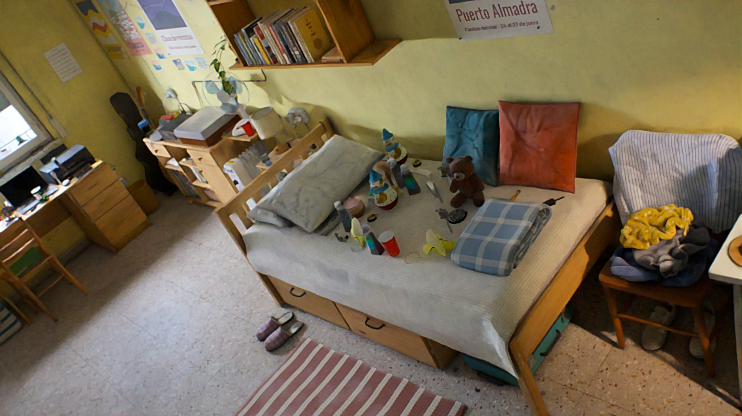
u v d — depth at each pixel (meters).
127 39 5.462
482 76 2.996
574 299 3.135
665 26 2.252
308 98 4.152
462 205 3.084
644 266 2.417
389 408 3.057
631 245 2.410
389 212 3.299
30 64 5.604
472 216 2.981
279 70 4.161
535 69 2.761
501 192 3.038
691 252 2.341
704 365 2.582
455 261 2.710
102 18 5.527
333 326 3.717
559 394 2.749
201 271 4.858
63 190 5.353
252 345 3.886
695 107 2.380
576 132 2.742
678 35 2.242
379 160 3.571
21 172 5.458
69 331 4.957
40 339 5.047
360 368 3.345
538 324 2.538
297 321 3.863
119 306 4.948
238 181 4.691
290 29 3.381
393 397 3.100
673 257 2.351
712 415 2.409
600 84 2.591
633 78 2.473
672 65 2.331
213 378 3.788
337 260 3.154
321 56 3.467
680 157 2.427
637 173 2.594
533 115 2.825
